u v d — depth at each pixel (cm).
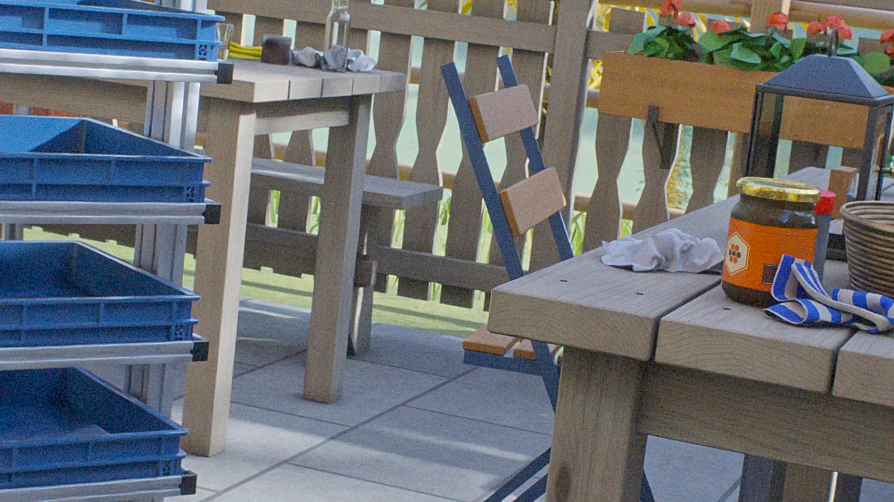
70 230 478.7
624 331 152.1
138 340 239.4
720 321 151.9
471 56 480.0
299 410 403.6
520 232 267.7
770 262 158.8
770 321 154.4
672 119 439.7
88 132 268.7
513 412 422.6
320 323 410.4
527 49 470.1
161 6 249.1
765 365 148.2
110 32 228.8
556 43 464.9
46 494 233.9
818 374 146.7
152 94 257.2
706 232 204.4
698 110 437.1
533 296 154.8
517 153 478.4
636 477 163.5
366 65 396.8
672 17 459.5
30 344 230.8
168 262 256.6
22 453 233.1
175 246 256.7
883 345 148.9
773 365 148.0
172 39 232.6
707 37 437.5
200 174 239.8
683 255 175.9
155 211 235.7
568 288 159.5
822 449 154.7
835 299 156.8
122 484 239.9
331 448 376.2
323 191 406.5
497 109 277.5
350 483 353.4
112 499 239.5
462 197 485.4
